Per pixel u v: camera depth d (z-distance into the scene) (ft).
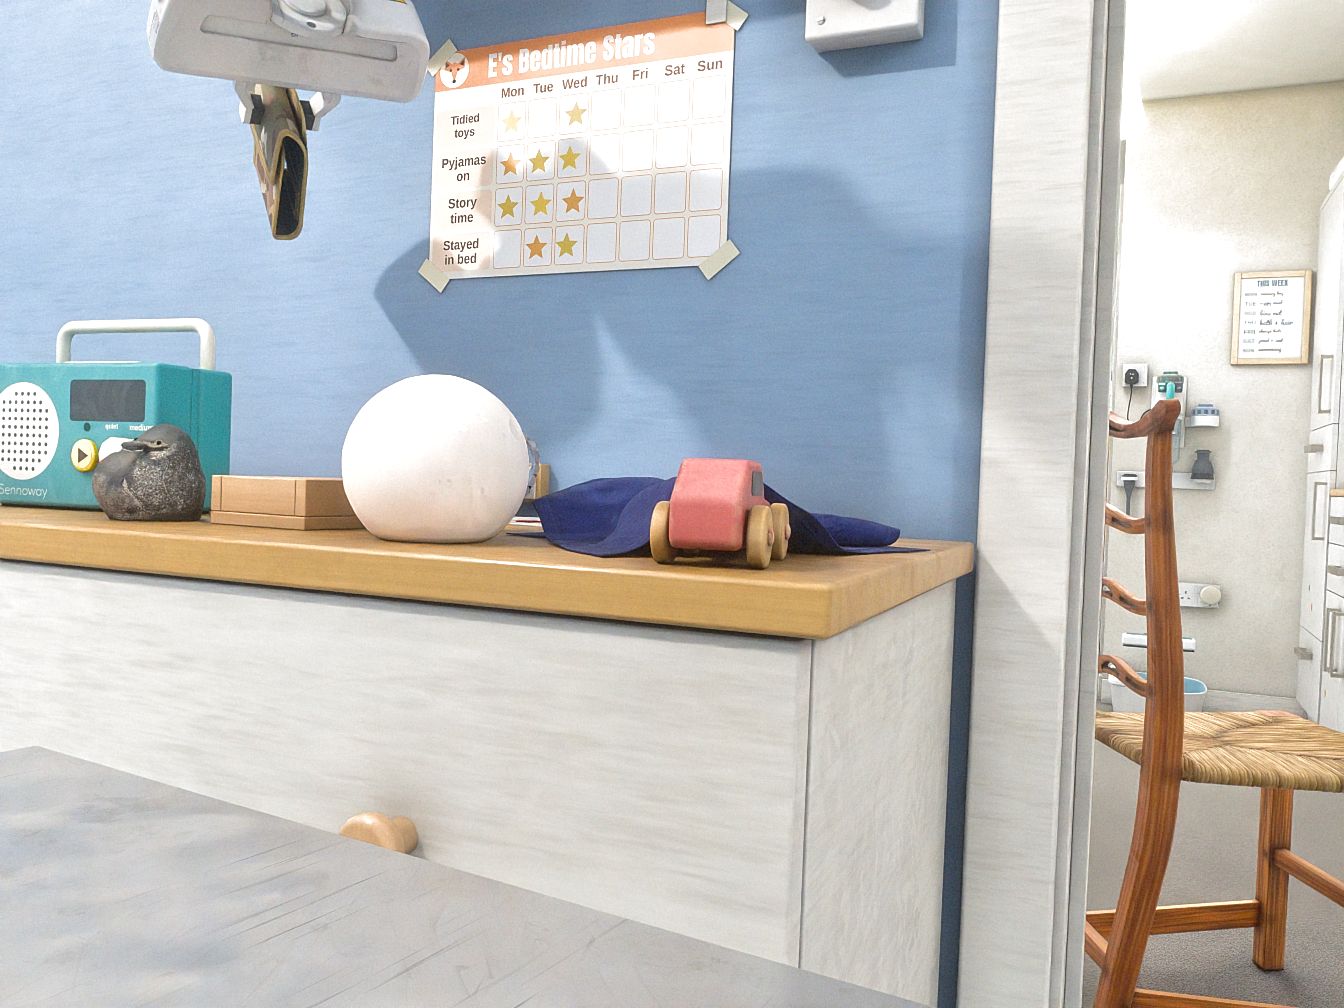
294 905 0.979
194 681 1.788
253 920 0.943
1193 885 7.207
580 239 2.985
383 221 3.277
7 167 4.013
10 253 4.007
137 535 1.817
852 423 2.673
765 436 2.768
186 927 0.924
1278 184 12.583
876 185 2.645
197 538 1.760
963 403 2.560
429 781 1.589
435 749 1.584
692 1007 0.817
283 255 3.445
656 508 1.525
